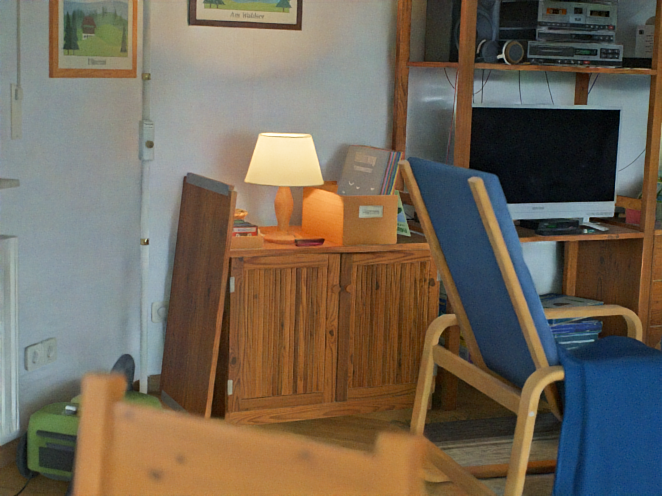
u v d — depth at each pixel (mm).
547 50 4336
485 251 3040
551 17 4320
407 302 4190
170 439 1211
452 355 3346
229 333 3915
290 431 4004
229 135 4414
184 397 4095
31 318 3672
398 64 4523
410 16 4507
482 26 4358
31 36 3545
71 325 3894
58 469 3339
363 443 3903
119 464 1243
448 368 3364
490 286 3121
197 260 4071
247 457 1167
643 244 4565
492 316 3212
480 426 4113
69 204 3820
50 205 3718
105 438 1245
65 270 3831
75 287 3897
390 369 4204
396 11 4626
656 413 2983
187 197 4211
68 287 3857
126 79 4094
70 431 3315
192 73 4317
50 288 3758
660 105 4493
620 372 2936
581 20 4381
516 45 4195
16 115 3496
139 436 1230
